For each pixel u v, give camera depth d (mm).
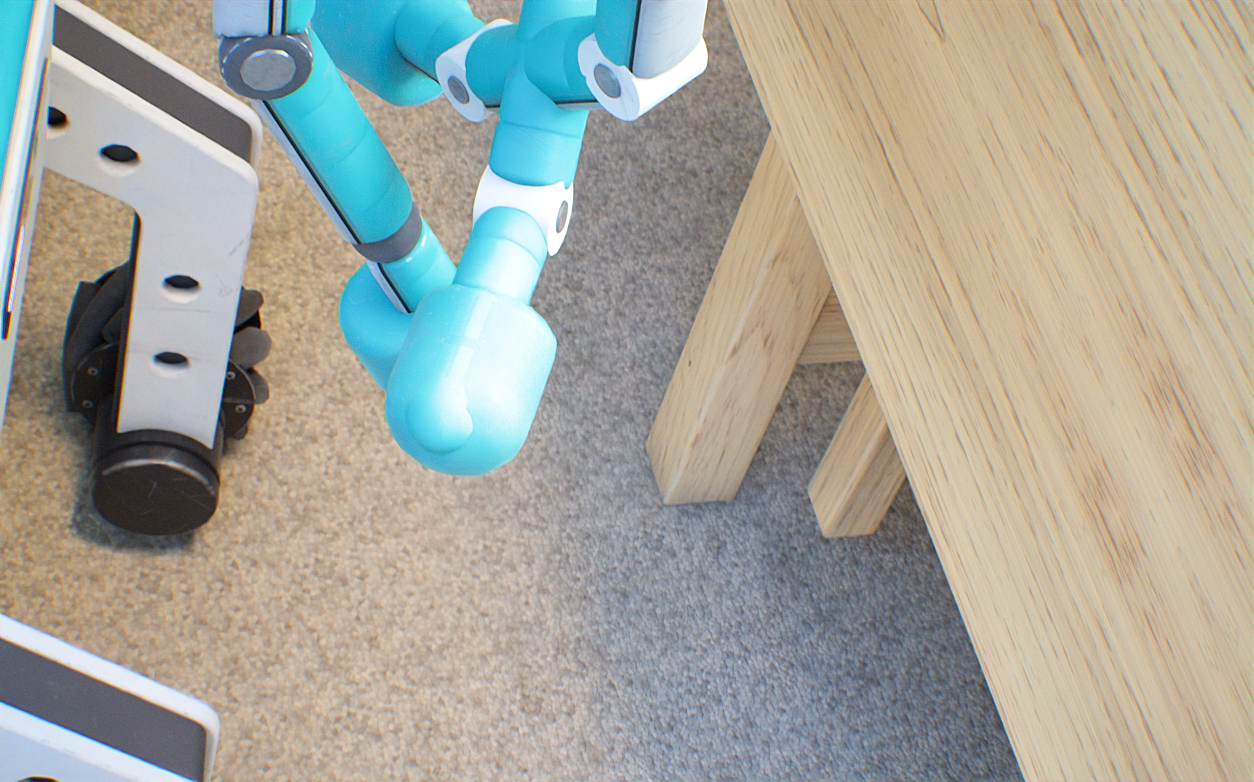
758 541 1156
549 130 358
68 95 851
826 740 1091
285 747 1022
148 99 868
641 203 1286
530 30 358
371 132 365
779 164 991
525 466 1152
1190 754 582
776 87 810
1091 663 627
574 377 1195
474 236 360
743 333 1050
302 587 1077
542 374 356
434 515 1120
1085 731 632
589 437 1173
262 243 1204
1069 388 630
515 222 358
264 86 343
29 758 692
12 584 1041
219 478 1034
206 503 1028
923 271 710
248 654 1047
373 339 398
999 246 663
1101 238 610
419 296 393
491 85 371
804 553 1158
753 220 1022
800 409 1217
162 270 931
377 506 1116
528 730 1057
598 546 1131
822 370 1238
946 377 700
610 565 1126
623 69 332
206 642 1046
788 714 1095
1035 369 647
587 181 1287
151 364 979
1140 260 592
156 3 1298
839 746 1090
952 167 688
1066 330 630
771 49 812
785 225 993
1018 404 658
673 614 1116
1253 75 539
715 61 1375
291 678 1045
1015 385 659
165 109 872
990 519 678
